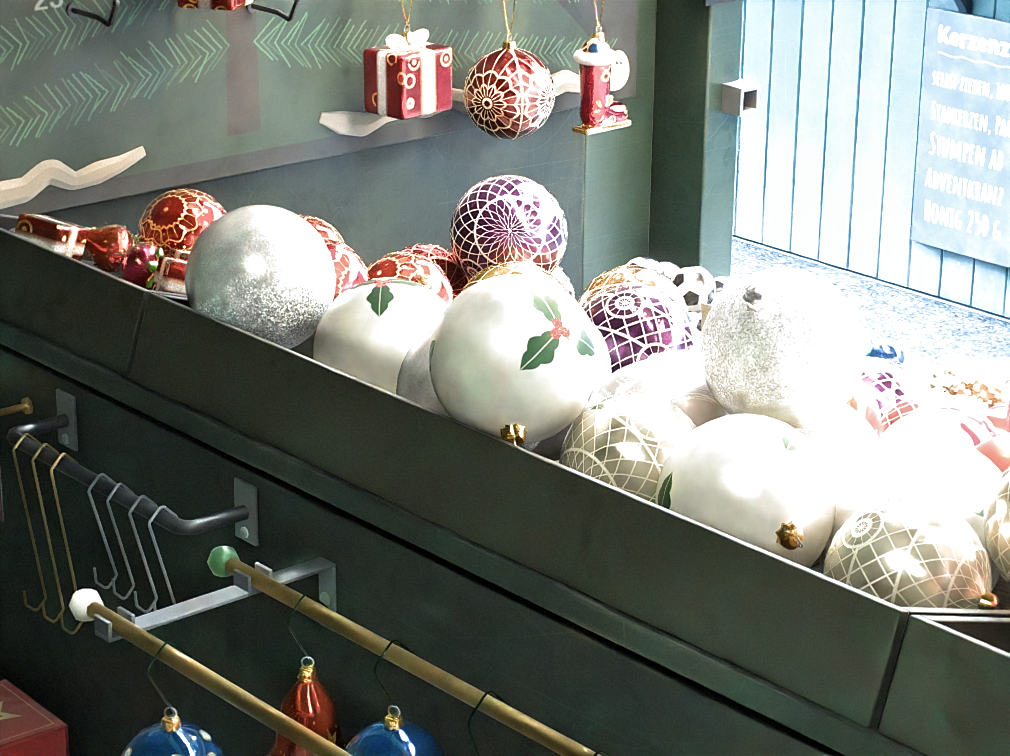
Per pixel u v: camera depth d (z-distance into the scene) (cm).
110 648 135.7
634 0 195.3
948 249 563.1
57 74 160.9
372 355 122.4
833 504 104.9
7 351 137.4
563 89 192.1
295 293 124.3
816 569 117.7
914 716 90.7
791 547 102.3
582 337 109.7
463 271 161.4
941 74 553.5
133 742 107.0
